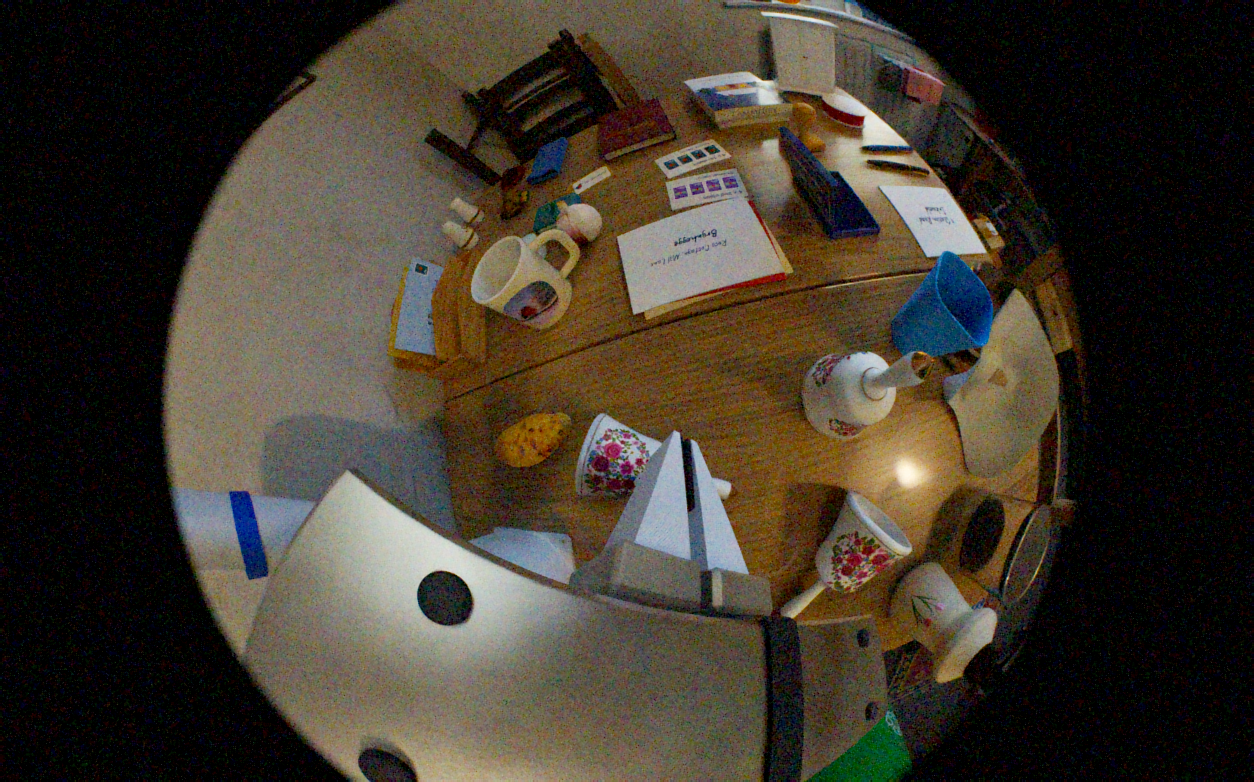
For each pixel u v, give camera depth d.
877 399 0.130
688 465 0.093
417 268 0.315
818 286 0.211
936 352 0.121
